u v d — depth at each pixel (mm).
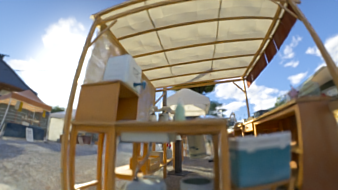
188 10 1432
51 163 1936
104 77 1138
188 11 1445
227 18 1553
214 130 786
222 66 2755
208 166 2944
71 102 1018
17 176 946
